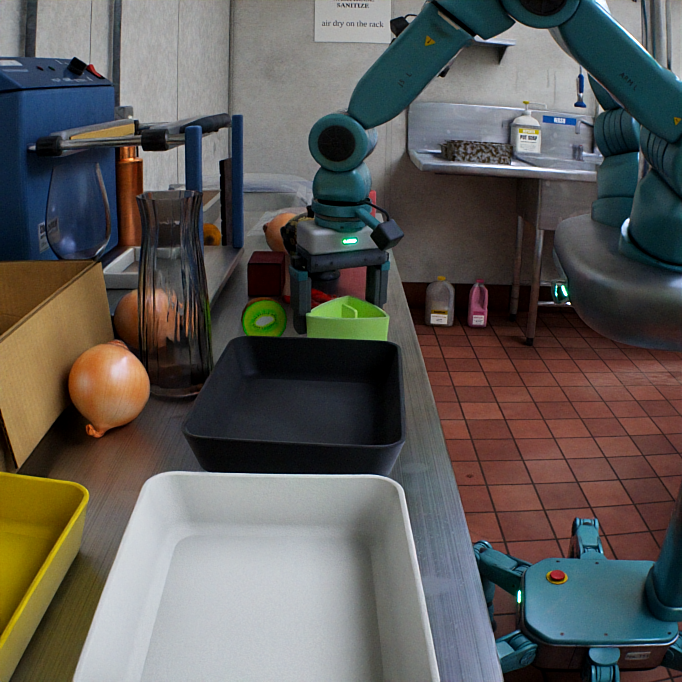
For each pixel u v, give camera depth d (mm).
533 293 3310
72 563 442
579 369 3118
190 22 2526
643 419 2614
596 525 1557
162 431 637
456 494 545
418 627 346
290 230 1096
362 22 3425
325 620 399
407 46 688
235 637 381
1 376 506
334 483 487
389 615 398
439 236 3815
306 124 3624
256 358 755
